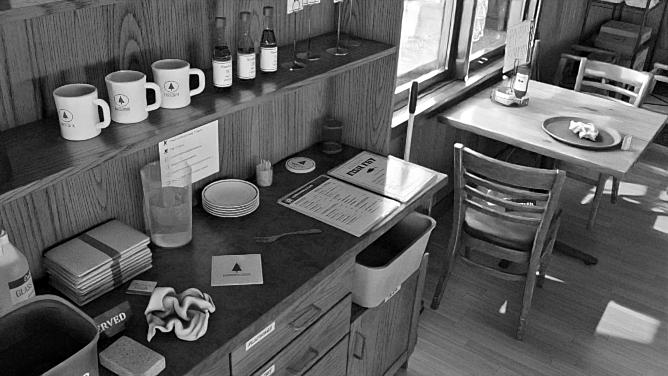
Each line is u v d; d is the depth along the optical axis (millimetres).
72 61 1327
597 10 5222
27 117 1281
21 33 1211
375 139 2152
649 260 3280
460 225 2639
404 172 2042
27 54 1236
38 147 1183
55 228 1428
